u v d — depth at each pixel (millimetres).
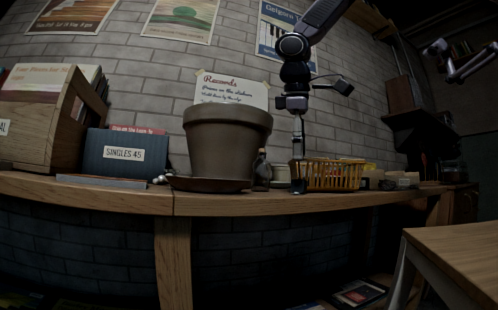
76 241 483
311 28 287
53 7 463
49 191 168
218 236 693
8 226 357
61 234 462
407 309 551
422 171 934
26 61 432
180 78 707
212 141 457
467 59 1254
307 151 896
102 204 196
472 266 105
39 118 241
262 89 841
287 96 340
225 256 691
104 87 513
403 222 925
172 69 697
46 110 248
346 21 1249
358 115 1087
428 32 1729
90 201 190
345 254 932
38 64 334
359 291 619
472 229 213
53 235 447
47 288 366
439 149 1522
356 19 1252
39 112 241
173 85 694
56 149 266
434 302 587
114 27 606
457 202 725
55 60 497
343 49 1143
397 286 264
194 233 661
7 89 276
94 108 430
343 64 1109
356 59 1186
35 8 416
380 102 1222
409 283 256
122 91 614
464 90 1434
